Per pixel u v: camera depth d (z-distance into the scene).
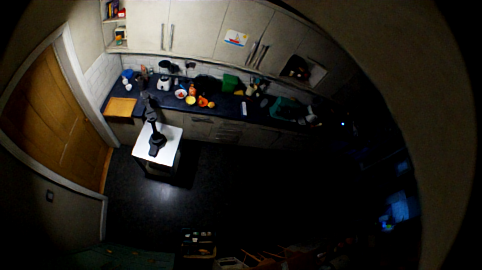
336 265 1.123
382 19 0.076
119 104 1.454
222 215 2.103
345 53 1.254
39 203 0.358
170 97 1.736
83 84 0.916
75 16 0.434
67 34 0.452
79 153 1.176
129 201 1.748
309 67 1.827
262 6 0.953
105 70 1.256
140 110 1.522
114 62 1.403
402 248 0.606
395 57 0.078
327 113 2.289
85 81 0.930
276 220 2.295
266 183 2.589
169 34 1.146
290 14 0.985
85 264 0.465
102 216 1.374
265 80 2.085
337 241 1.421
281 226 2.262
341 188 3.120
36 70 0.330
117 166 1.909
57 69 0.590
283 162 2.927
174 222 1.839
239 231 2.047
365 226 1.695
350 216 2.789
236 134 2.281
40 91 0.450
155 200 1.900
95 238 1.086
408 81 0.068
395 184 2.223
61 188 0.685
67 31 0.434
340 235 1.658
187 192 2.116
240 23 1.110
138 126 1.685
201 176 2.306
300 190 2.729
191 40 1.239
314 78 1.793
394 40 0.072
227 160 2.580
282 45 1.299
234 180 2.442
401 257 0.544
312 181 2.930
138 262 0.966
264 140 2.470
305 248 1.623
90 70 0.970
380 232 1.576
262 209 2.330
